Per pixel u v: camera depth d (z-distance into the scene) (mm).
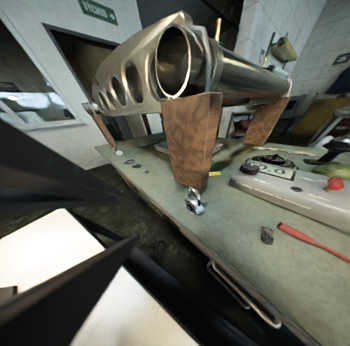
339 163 321
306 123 2698
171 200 245
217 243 161
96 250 242
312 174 218
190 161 201
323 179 202
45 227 304
